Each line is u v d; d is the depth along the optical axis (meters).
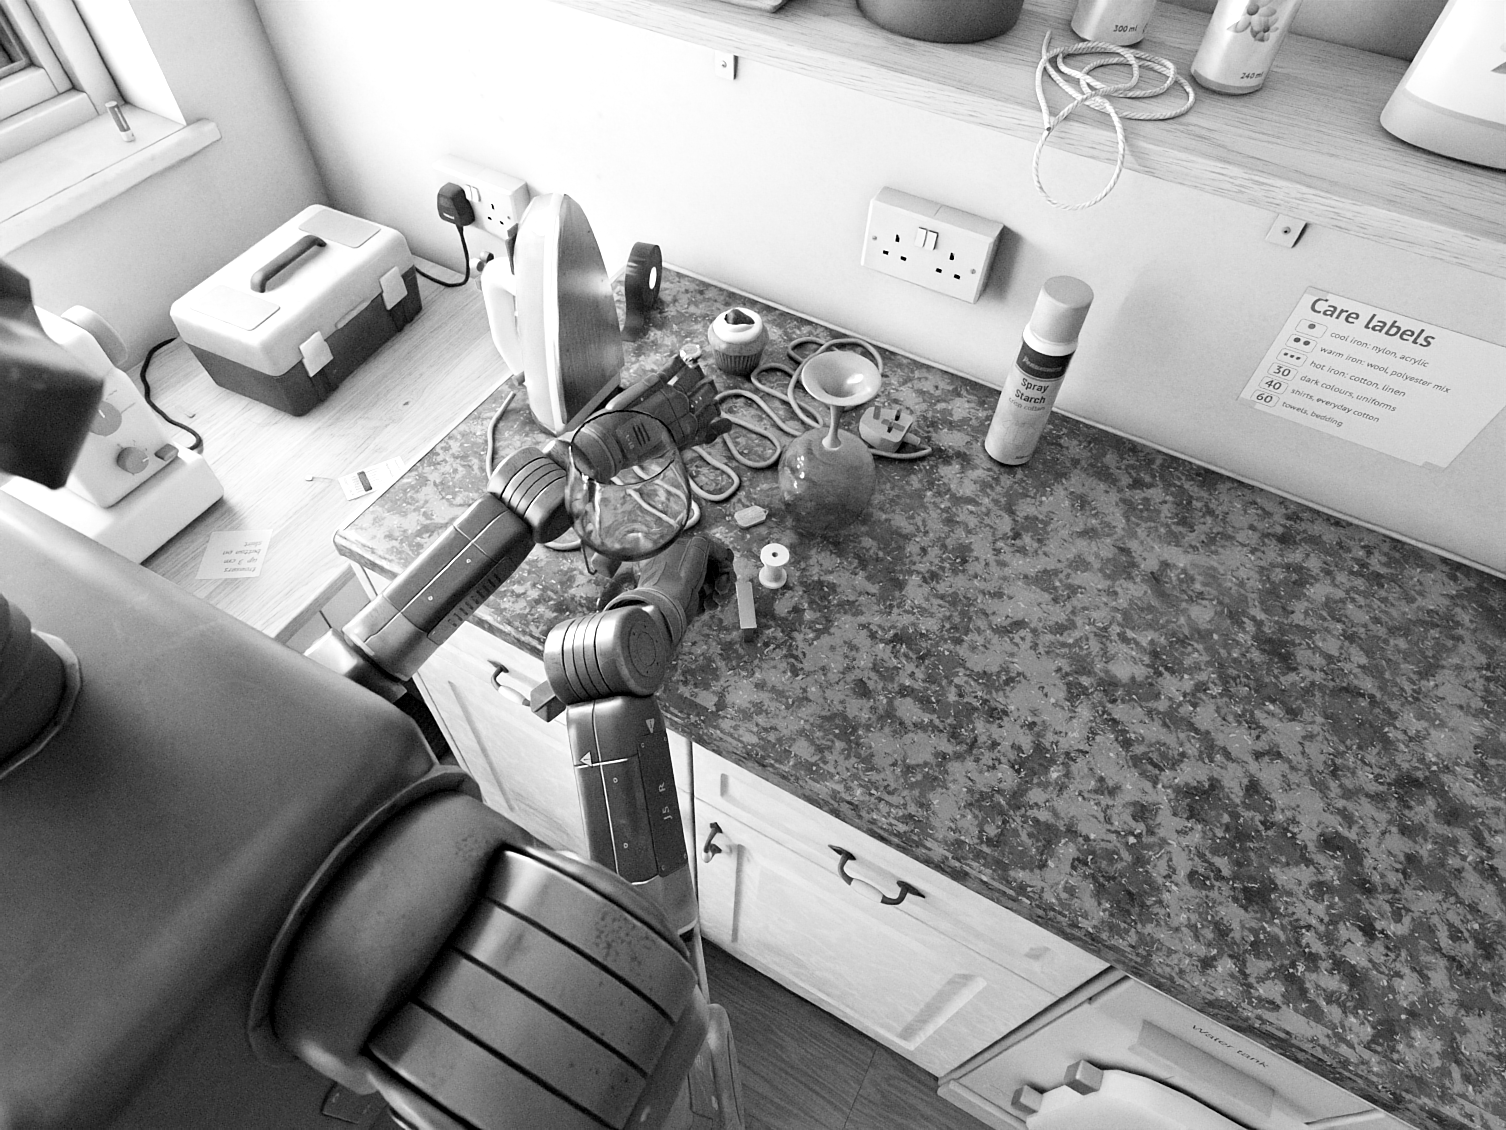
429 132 1.309
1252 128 0.634
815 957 1.201
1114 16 0.682
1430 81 0.596
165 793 0.314
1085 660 0.891
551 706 0.732
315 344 1.232
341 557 1.132
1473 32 0.566
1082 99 0.631
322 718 0.333
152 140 1.253
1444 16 0.582
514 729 1.140
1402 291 0.830
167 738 0.326
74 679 0.337
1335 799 0.811
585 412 1.056
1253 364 0.948
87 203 1.182
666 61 1.036
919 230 0.984
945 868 0.778
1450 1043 0.693
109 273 1.271
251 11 1.297
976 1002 1.003
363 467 1.225
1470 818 0.805
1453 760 0.839
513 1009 0.303
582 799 0.642
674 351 1.149
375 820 0.333
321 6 1.238
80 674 0.340
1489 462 0.900
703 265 1.230
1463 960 0.731
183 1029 0.283
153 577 0.375
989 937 0.866
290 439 1.251
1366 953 0.731
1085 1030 0.943
